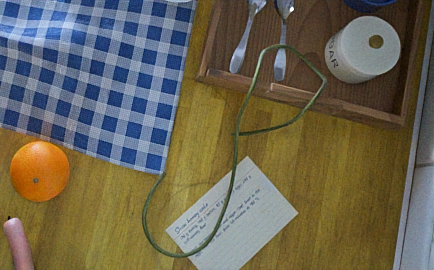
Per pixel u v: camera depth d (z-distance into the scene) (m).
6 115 0.818
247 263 0.798
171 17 0.858
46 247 0.788
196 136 0.829
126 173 0.813
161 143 0.822
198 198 0.812
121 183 0.810
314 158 0.832
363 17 0.802
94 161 0.814
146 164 0.815
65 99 0.827
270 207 0.814
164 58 0.847
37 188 0.737
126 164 0.813
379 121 0.808
